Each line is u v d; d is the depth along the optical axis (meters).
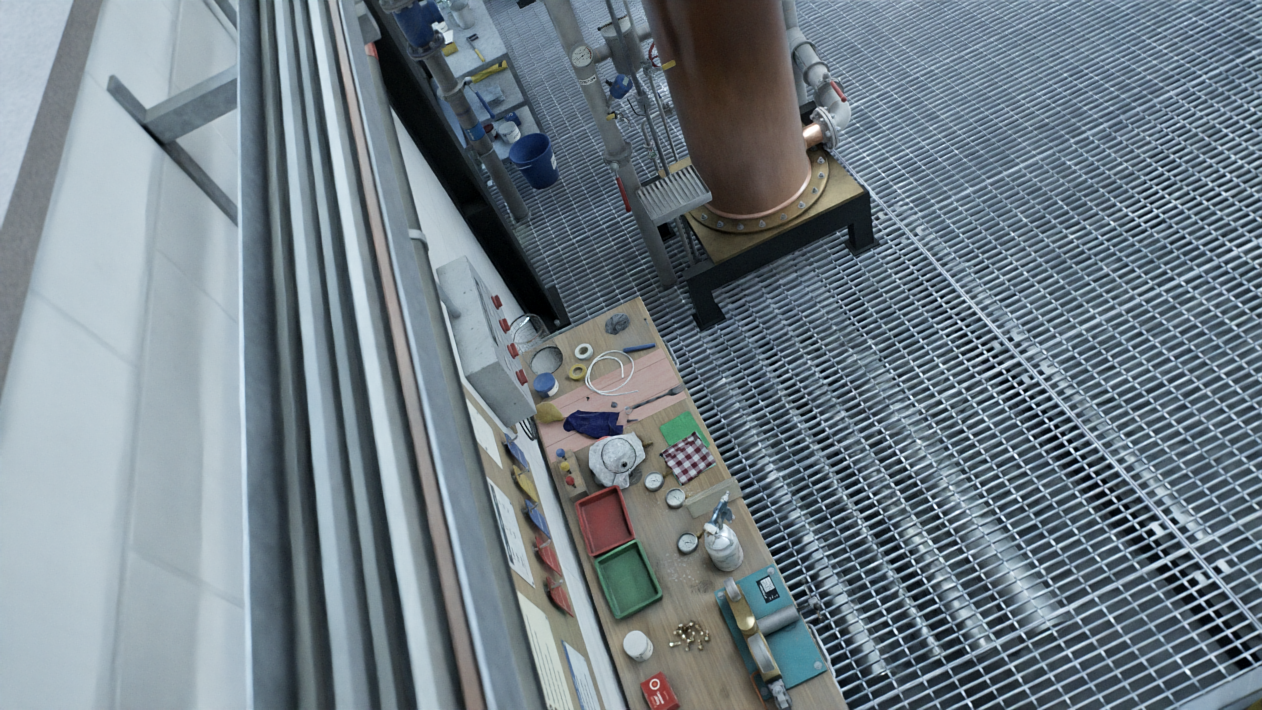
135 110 1.113
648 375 2.949
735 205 3.900
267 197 0.904
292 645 0.554
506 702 0.461
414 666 0.497
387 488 0.585
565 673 1.842
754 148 3.605
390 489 0.583
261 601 0.543
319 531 0.608
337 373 0.703
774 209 3.905
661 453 2.728
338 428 0.664
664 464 2.713
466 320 2.447
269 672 0.516
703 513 2.562
